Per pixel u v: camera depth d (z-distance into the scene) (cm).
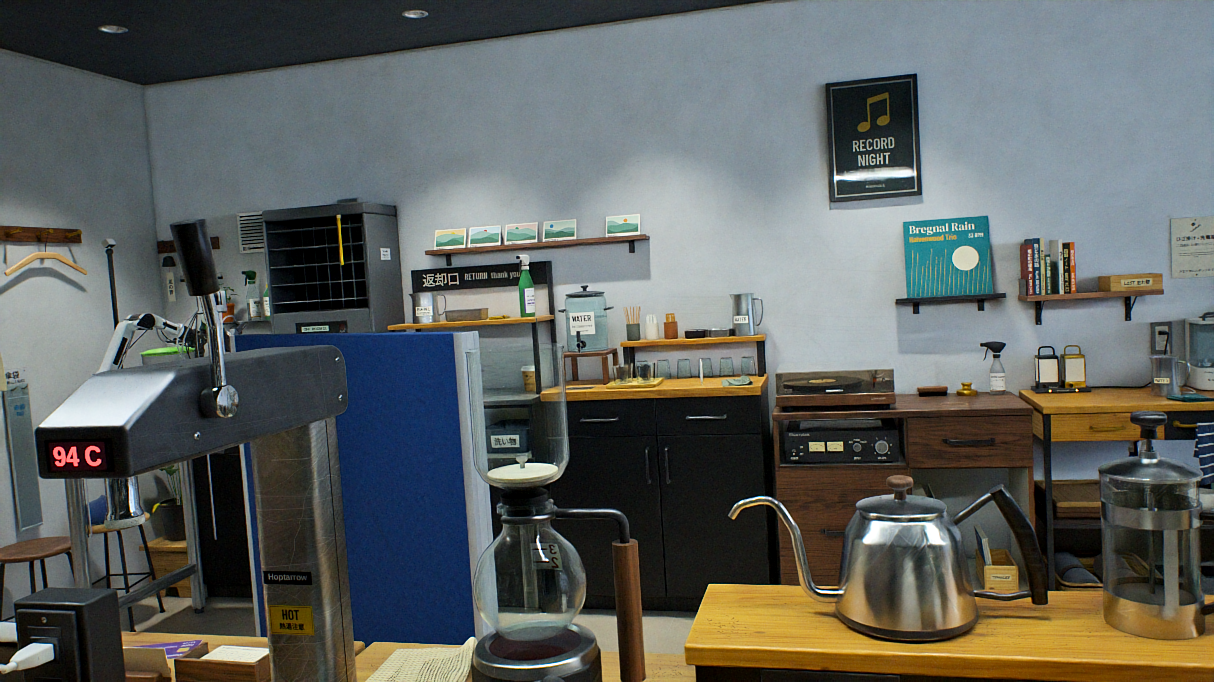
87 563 334.0
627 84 382.9
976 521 362.4
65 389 388.3
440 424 208.7
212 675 101.4
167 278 440.0
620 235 385.7
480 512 204.3
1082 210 344.4
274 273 400.9
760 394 338.6
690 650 82.8
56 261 386.8
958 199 354.8
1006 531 359.9
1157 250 339.3
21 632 92.6
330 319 391.8
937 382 361.9
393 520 225.3
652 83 380.3
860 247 365.1
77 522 330.4
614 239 381.8
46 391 379.0
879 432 328.9
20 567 363.4
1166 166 336.4
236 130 429.9
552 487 363.1
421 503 216.5
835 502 332.4
